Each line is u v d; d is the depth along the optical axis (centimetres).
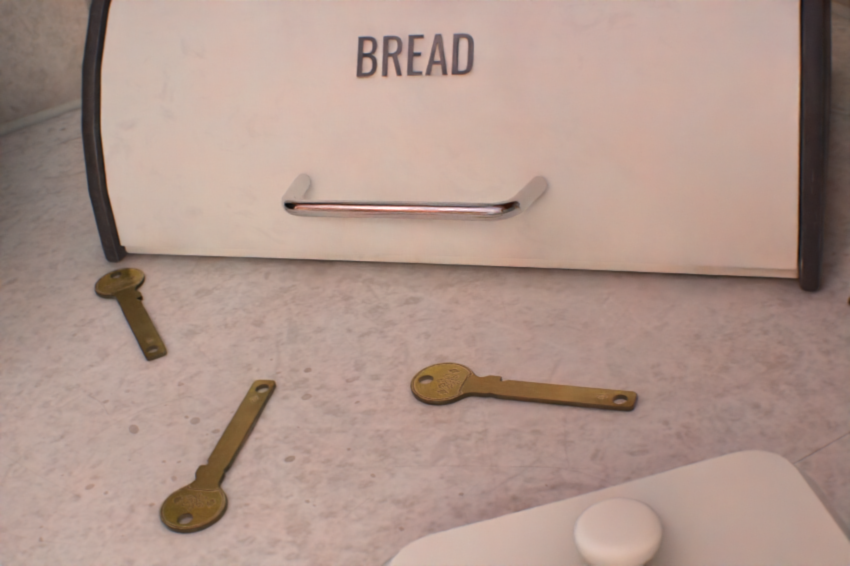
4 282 67.3
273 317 59.5
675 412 48.6
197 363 57.2
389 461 48.9
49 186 77.5
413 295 59.2
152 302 62.6
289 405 53.2
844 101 69.9
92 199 65.0
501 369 53.0
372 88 58.3
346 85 58.8
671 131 53.5
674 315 54.3
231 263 64.8
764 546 32.5
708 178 53.6
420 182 58.5
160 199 64.0
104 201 65.0
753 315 53.3
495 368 53.1
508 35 55.9
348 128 59.0
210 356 57.5
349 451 49.9
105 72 63.5
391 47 57.8
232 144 61.4
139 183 64.1
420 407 51.6
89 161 64.3
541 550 33.9
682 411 48.6
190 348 58.4
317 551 45.1
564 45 54.9
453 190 58.0
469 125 56.8
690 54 52.8
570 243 57.3
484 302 57.7
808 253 53.0
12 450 53.5
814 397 47.8
